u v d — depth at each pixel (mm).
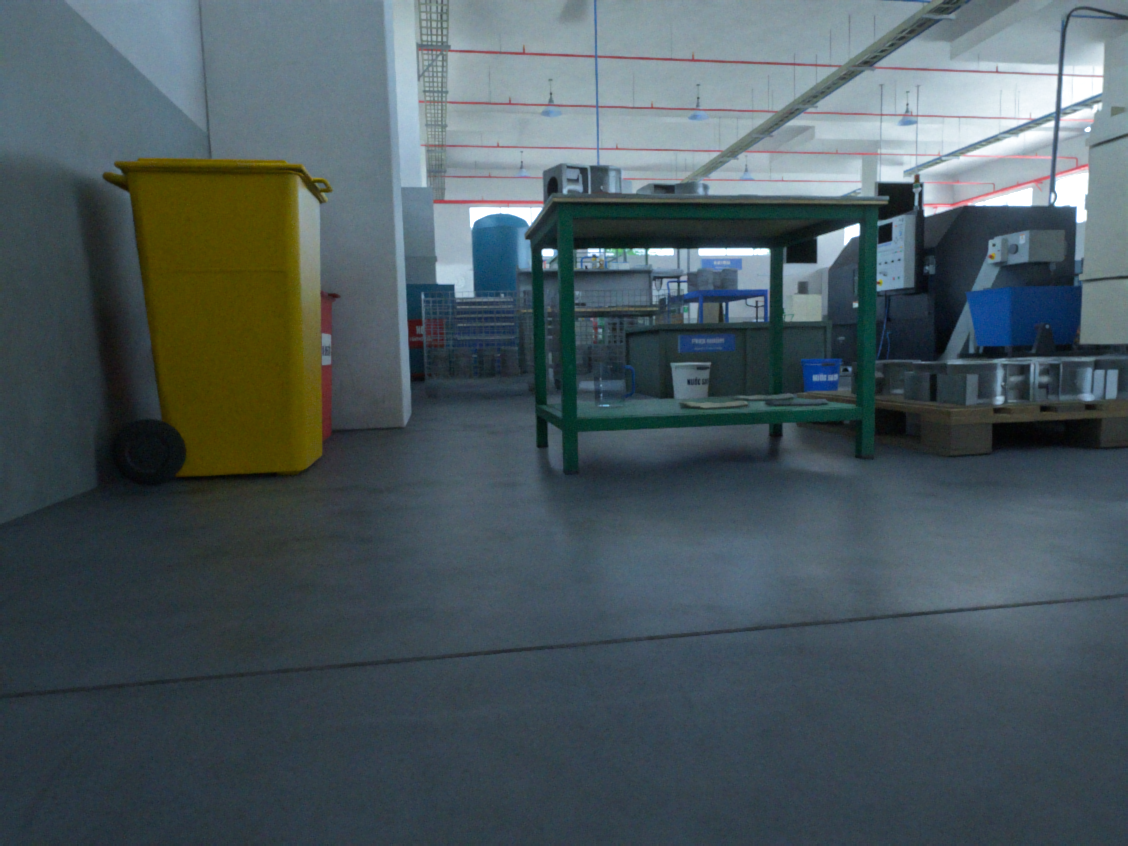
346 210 3450
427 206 9536
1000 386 2328
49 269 1915
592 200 2043
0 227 1707
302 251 2210
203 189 2085
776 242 2786
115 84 2365
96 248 2184
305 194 2261
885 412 2685
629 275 9529
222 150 3338
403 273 4087
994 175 24288
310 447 2340
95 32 2238
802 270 25630
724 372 5256
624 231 2575
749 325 5221
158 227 2080
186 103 3046
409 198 9490
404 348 3840
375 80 3414
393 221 3489
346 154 3425
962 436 2268
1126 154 5441
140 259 2095
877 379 2881
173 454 2126
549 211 2170
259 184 2107
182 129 2983
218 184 2090
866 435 2268
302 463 2250
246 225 2117
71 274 2029
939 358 7426
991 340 6397
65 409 1966
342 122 3409
